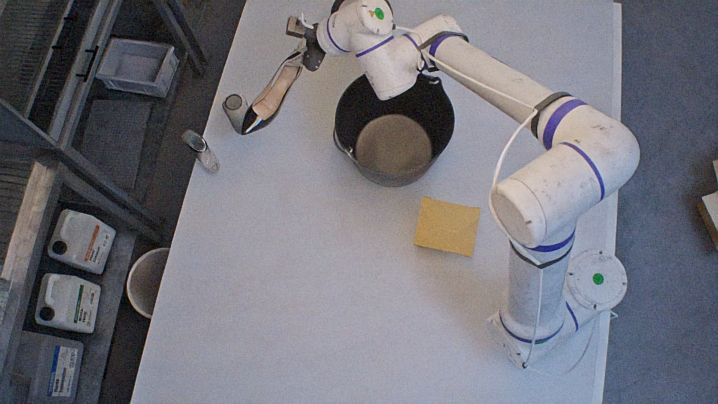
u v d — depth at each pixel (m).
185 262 1.731
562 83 1.900
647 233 2.476
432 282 1.701
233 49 1.962
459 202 1.776
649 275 2.417
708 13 2.843
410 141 1.837
